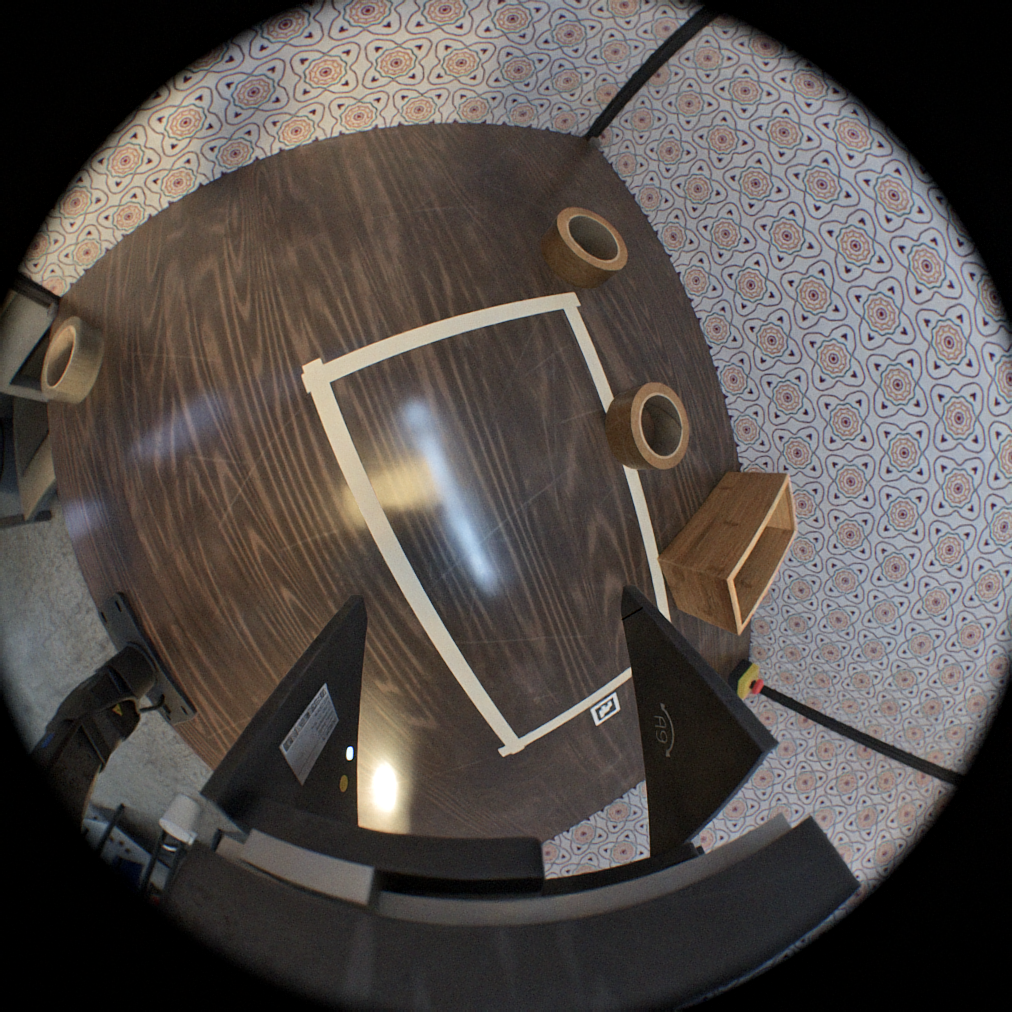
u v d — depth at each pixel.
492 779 0.357
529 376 0.327
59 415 0.112
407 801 0.315
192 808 0.584
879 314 0.145
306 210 0.218
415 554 0.302
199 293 0.190
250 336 0.225
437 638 0.315
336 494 0.272
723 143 0.171
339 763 0.060
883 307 0.135
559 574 0.358
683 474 0.418
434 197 0.267
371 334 0.269
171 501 0.208
